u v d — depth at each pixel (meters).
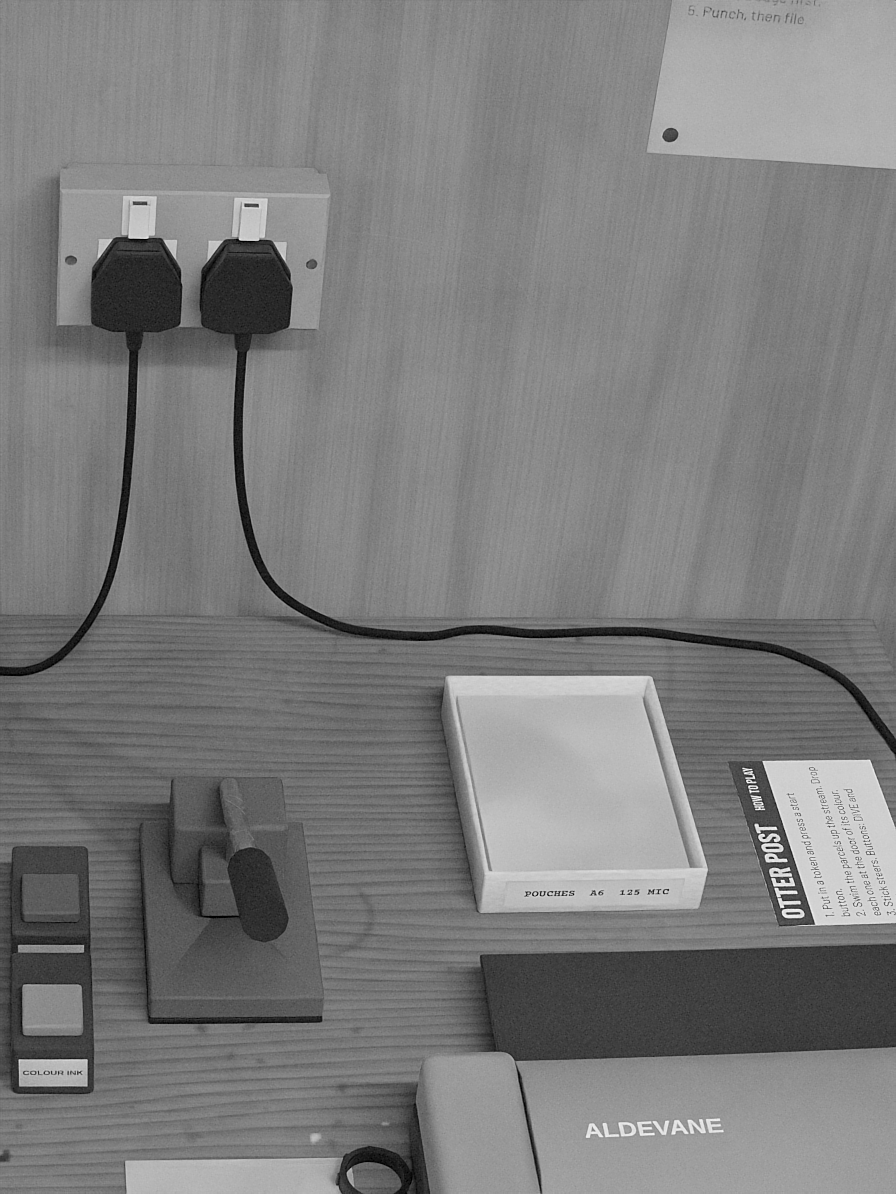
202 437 1.493
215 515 1.528
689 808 1.420
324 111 1.371
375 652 1.554
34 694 1.490
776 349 1.501
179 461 1.501
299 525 1.540
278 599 1.573
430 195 1.411
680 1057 1.229
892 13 1.369
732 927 1.389
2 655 1.516
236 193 1.352
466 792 1.419
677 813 1.438
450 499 1.541
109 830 1.403
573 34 1.359
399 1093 1.269
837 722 1.542
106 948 1.330
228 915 1.324
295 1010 1.295
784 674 1.575
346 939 1.354
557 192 1.419
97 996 1.302
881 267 1.473
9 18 1.313
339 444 1.507
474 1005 1.324
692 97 1.390
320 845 1.411
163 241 1.361
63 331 1.437
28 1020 1.224
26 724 1.468
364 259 1.431
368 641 1.562
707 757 1.504
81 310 1.384
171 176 1.360
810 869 1.432
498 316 1.465
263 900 1.131
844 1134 1.182
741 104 1.396
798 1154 1.170
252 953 1.311
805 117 1.405
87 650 1.528
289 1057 1.281
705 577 1.601
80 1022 1.227
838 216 1.448
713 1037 1.279
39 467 1.492
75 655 1.523
